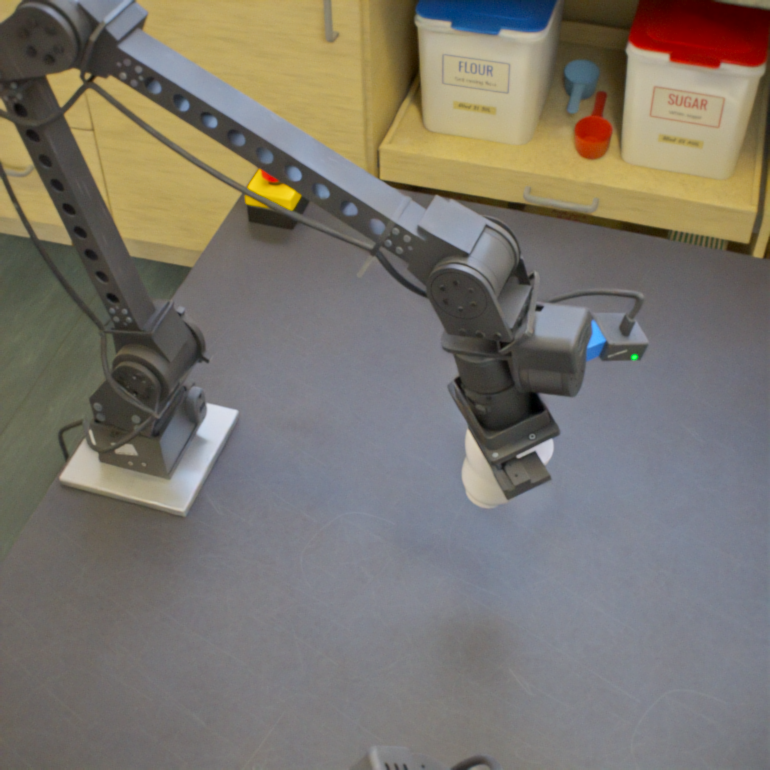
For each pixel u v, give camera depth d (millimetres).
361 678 1150
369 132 2202
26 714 1126
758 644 1164
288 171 972
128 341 1201
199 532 1276
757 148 2199
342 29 2035
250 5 2053
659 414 1381
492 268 947
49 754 1097
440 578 1229
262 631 1189
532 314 971
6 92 977
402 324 1495
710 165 2132
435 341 1473
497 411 1051
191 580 1233
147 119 2310
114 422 1272
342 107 2155
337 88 2128
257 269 1574
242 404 1406
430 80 2180
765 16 2070
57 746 1103
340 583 1228
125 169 2424
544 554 1247
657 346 1459
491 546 1256
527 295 990
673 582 1218
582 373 1018
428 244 950
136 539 1271
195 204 2438
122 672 1158
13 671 1160
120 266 1143
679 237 2278
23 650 1177
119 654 1173
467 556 1248
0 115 991
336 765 1087
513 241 973
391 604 1209
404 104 2314
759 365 1433
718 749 1086
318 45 2073
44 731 1114
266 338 1482
